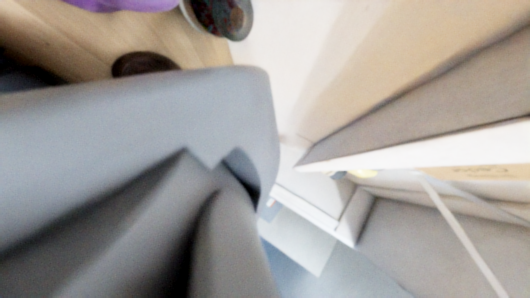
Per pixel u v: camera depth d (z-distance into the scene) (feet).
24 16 0.352
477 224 1.007
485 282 0.814
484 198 0.895
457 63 0.426
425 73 0.489
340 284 3.530
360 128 0.713
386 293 2.713
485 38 0.359
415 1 0.366
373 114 0.713
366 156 0.488
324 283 3.896
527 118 0.185
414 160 0.371
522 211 0.752
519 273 0.755
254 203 0.194
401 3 0.381
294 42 0.644
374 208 1.832
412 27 0.409
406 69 0.508
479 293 0.804
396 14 0.404
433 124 0.317
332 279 3.796
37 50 0.398
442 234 1.117
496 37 0.349
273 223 4.852
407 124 0.400
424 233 1.214
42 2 0.357
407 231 1.330
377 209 1.783
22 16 0.350
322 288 3.834
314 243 4.614
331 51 0.592
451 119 0.286
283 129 1.719
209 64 0.874
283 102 1.161
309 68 0.727
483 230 0.964
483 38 0.361
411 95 0.522
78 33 0.430
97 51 0.485
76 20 0.412
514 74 0.248
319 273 4.239
